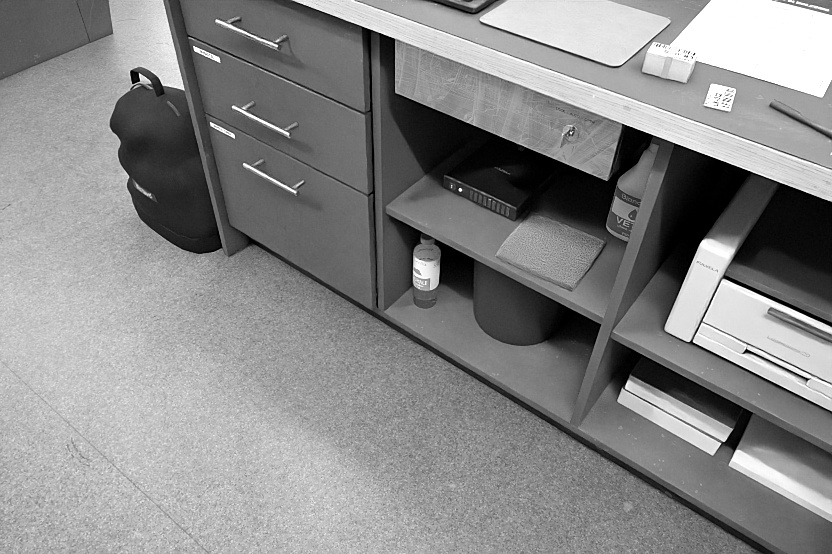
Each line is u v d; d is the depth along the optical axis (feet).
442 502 4.607
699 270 3.562
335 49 3.967
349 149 4.407
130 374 5.327
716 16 3.427
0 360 5.408
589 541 4.429
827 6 3.536
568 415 4.724
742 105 2.828
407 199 4.717
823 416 3.578
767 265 3.539
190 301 5.884
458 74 3.488
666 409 4.544
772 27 3.341
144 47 9.155
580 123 3.198
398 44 3.628
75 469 4.745
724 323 3.651
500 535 4.450
